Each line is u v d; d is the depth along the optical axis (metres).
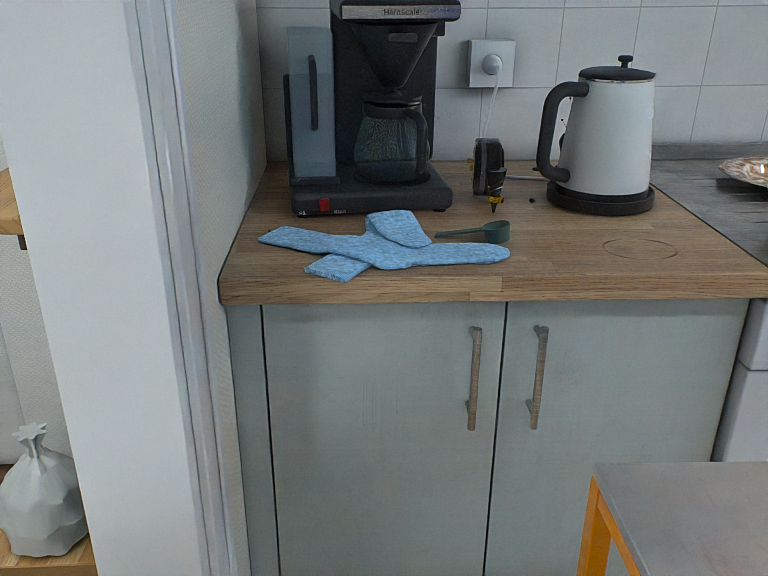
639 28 1.393
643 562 0.649
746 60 1.427
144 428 0.738
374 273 0.938
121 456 0.751
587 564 0.806
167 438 0.744
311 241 1.025
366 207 1.142
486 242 1.046
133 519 0.788
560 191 1.206
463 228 1.102
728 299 1.004
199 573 0.825
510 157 1.491
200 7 0.854
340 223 1.121
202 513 0.827
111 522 0.788
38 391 1.697
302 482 1.113
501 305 0.994
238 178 1.113
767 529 0.688
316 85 1.068
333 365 1.025
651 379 1.056
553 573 1.215
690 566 0.645
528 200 1.235
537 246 1.031
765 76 1.442
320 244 1.011
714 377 1.058
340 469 1.105
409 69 1.115
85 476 0.760
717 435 1.114
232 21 1.082
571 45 1.401
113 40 0.577
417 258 0.967
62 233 0.645
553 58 1.410
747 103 1.464
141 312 0.681
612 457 1.115
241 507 1.106
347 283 0.929
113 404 0.724
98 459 0.752
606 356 1.036
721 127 1.482
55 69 0.585
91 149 0.614
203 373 0.783
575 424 1.086
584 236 1.070
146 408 0.727
